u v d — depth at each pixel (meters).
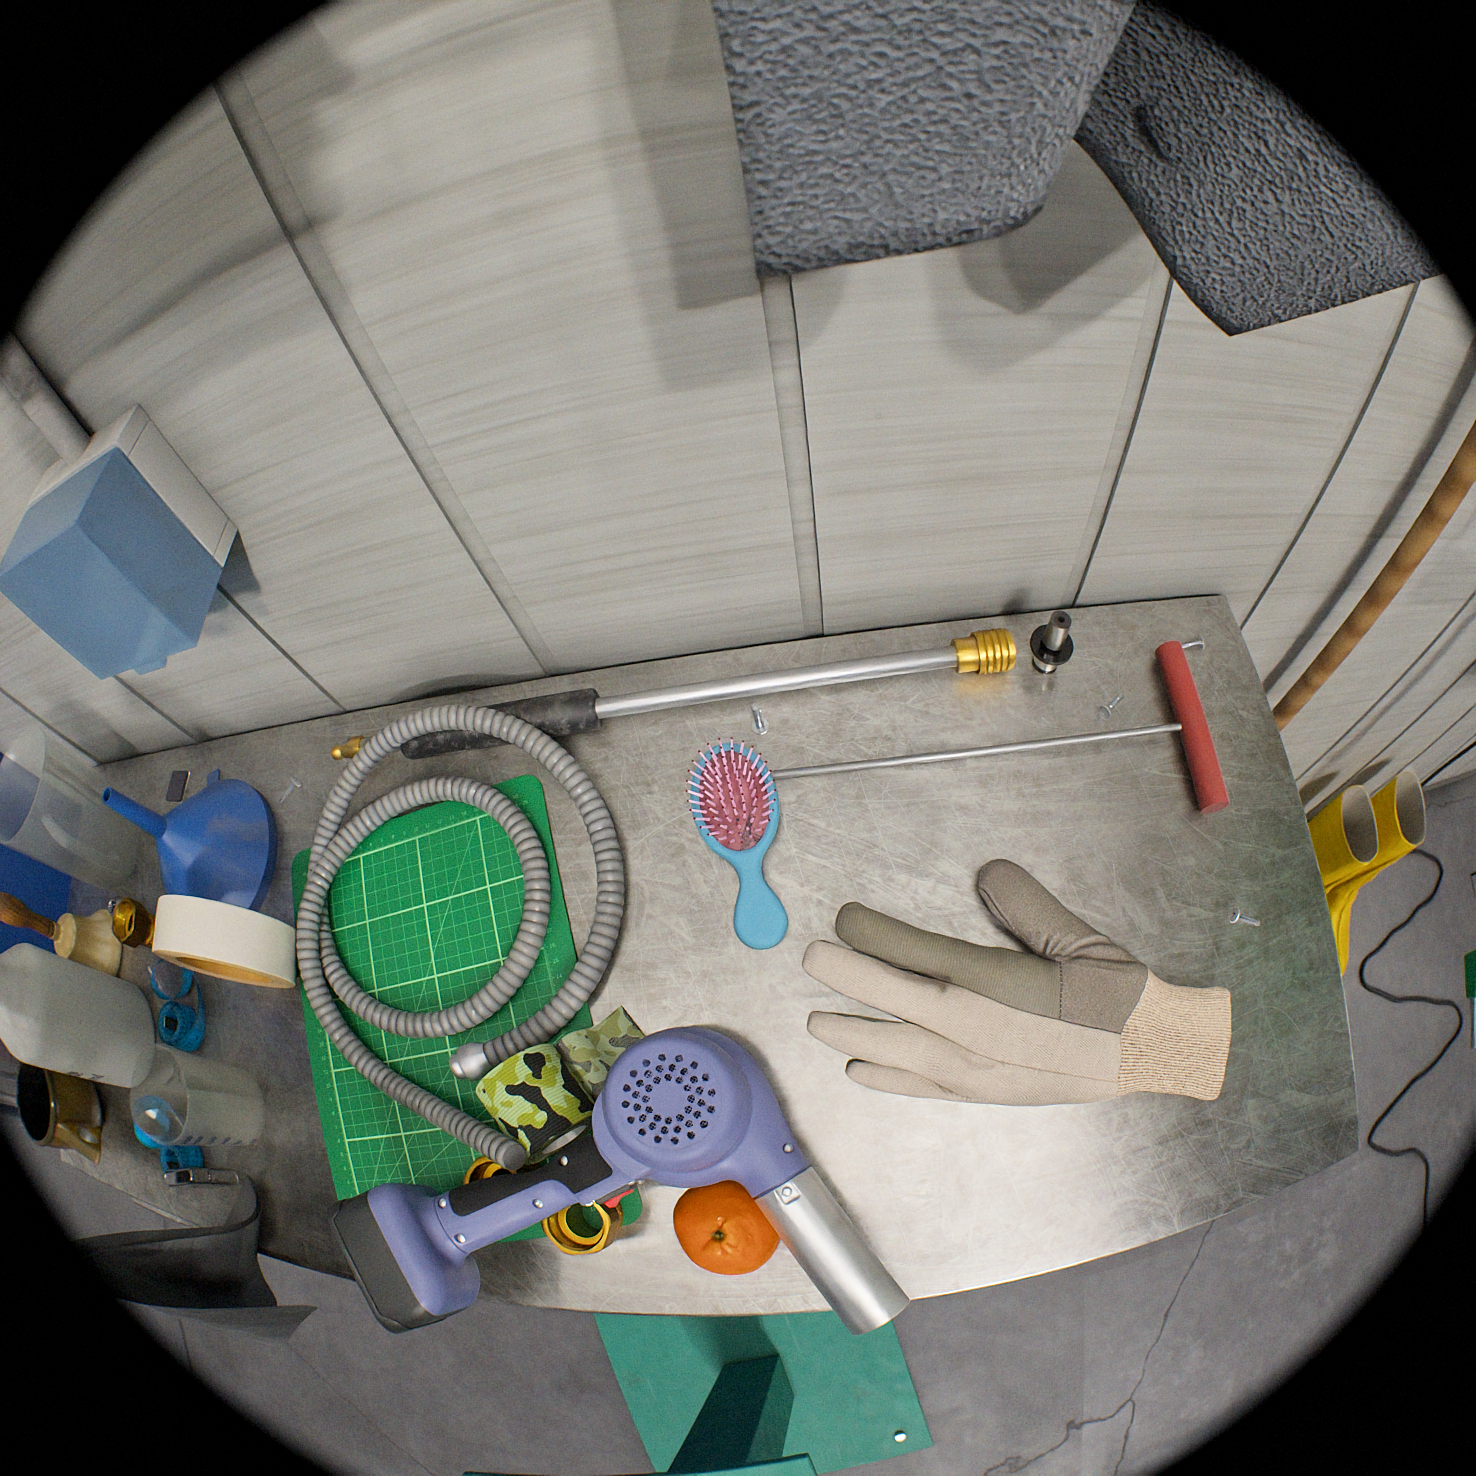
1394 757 0.941
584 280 0.276
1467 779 1.180
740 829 0.456
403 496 0.374
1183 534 0.447
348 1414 0.907
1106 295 0.285
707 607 0.497
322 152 0.189
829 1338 0.966
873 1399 0.896
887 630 0.525
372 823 0.491
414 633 0.487
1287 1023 0.363
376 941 0.468
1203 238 0.142
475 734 0.503
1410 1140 0.881
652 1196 0.382
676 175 0.234
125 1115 0.420
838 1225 0.319
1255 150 0.110
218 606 0.425
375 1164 0.398
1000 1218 0.349
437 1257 0.294
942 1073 0.373
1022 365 0.329
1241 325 0.166
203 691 0.511
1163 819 0.438
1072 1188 0.349
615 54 0.181
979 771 0.471
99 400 0.253
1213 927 0.402
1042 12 0.078
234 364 0.269
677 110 0.207
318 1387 0.936
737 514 0.421
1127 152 0.140
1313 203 0.109
